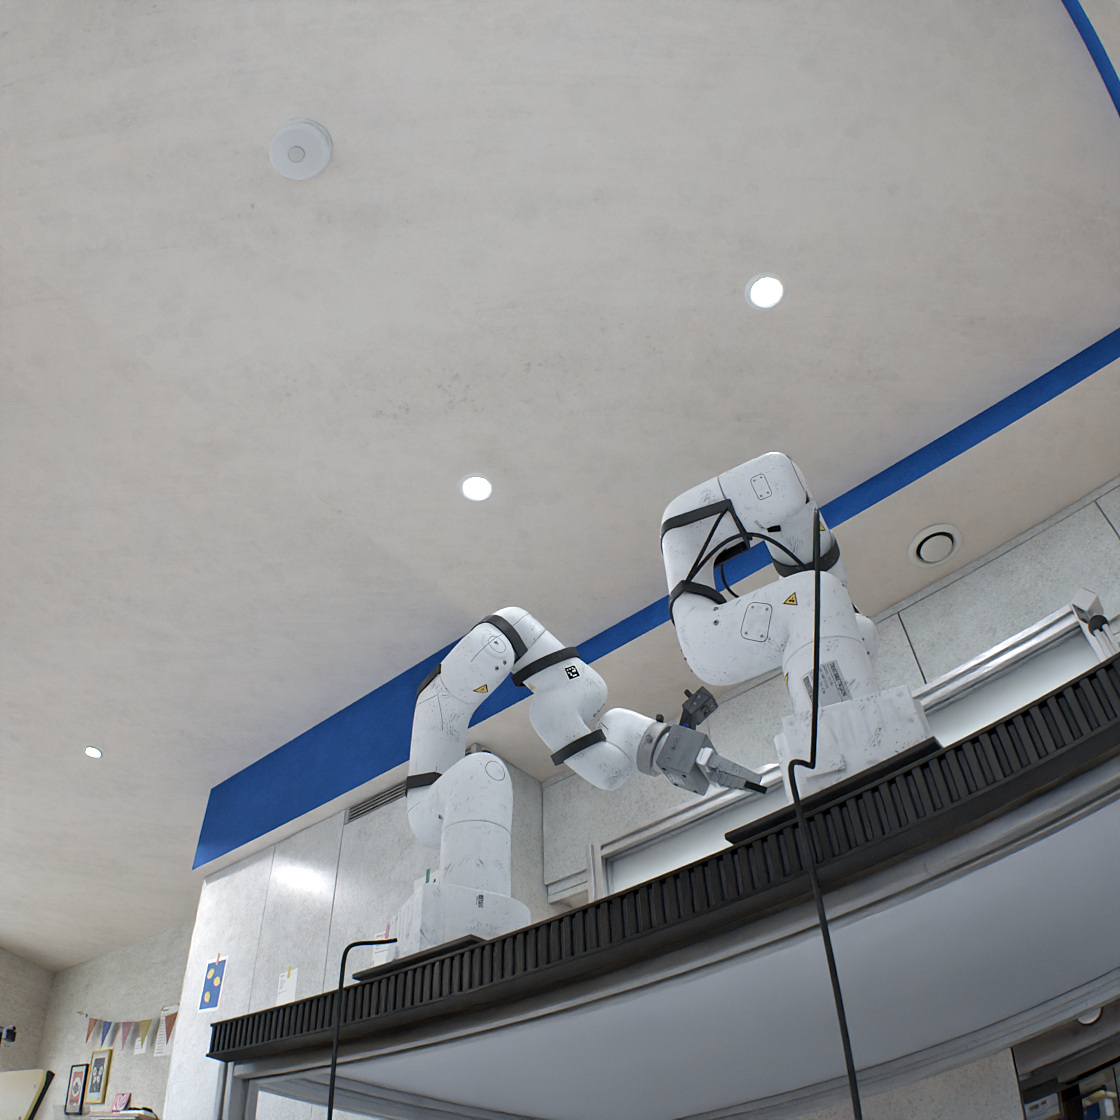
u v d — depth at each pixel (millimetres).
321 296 1616
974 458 1831
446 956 710
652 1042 880
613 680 2320
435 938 794
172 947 4287
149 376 2048
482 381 1769
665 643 2223
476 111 1379
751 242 1567
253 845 2926
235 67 1283
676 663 2280
